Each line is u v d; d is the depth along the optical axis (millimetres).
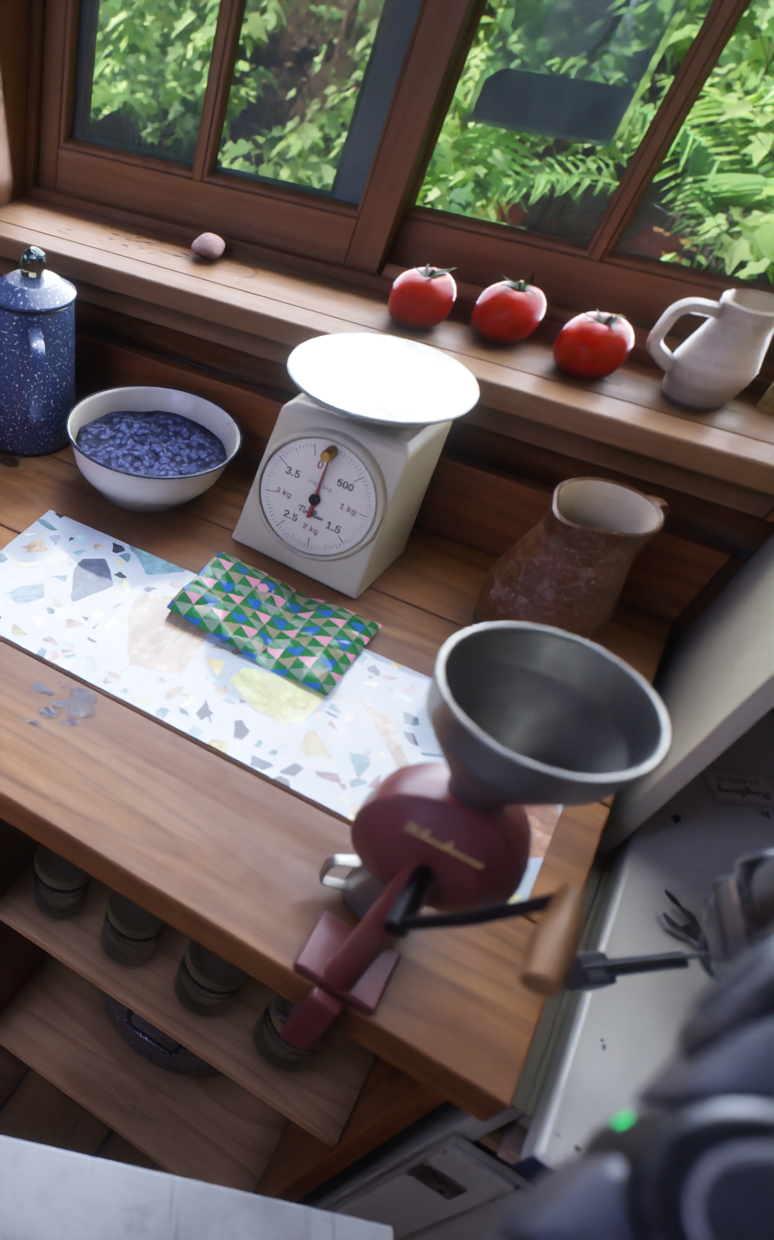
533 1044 672
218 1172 1246
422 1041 592
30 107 1067
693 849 752
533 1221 207
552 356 858
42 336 941
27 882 1080
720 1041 214
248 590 880
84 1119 1388
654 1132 201
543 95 850
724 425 774
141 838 698
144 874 676
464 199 2672
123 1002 992
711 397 773
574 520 797
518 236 900
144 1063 1348
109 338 1111
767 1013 206
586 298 894
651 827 767
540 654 460
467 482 916
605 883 768
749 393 813
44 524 975
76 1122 1384
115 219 1092
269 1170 1210
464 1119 693
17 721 780
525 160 3021
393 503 815
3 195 1113
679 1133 195
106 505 1003
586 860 690
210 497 1018
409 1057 598
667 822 770
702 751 670
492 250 918
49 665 831
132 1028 1191
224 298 938
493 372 833
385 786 511
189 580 913
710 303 743
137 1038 1307
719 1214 185
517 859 469
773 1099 195
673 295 850
